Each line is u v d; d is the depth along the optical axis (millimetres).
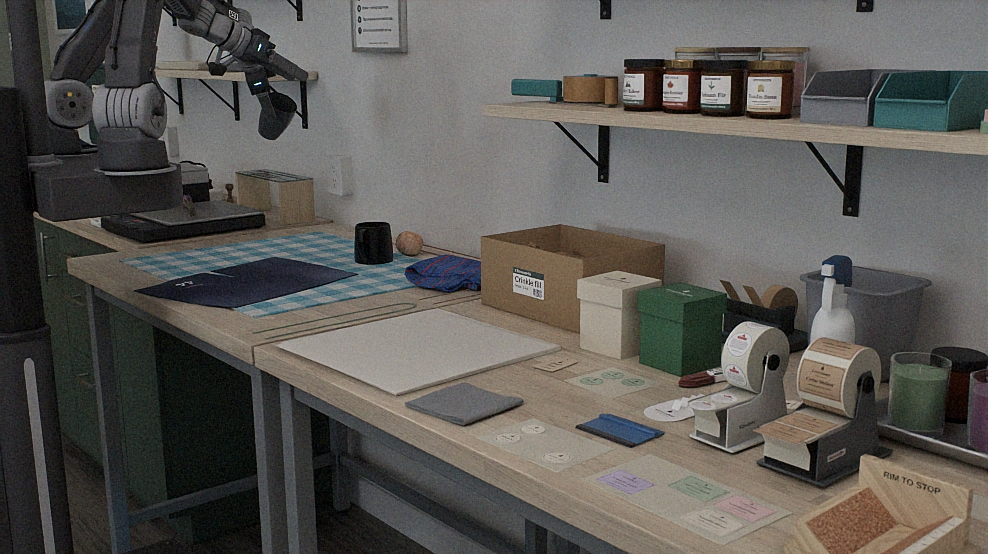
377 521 3125
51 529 1998
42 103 1956
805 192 1828
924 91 1534
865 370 1275
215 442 2973
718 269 2004
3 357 1895
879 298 1553
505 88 2409
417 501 2823
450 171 2621
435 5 2567
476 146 2525
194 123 3770
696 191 2018
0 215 1856
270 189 3390
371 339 1826
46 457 1969
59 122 2134
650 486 1233
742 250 1953
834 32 1738
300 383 1701
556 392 1568
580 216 2280
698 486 1232
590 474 1272
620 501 1197
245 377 3001
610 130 2171
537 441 1376
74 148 2149
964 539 1052
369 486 3151
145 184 1911
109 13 2177
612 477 1259
